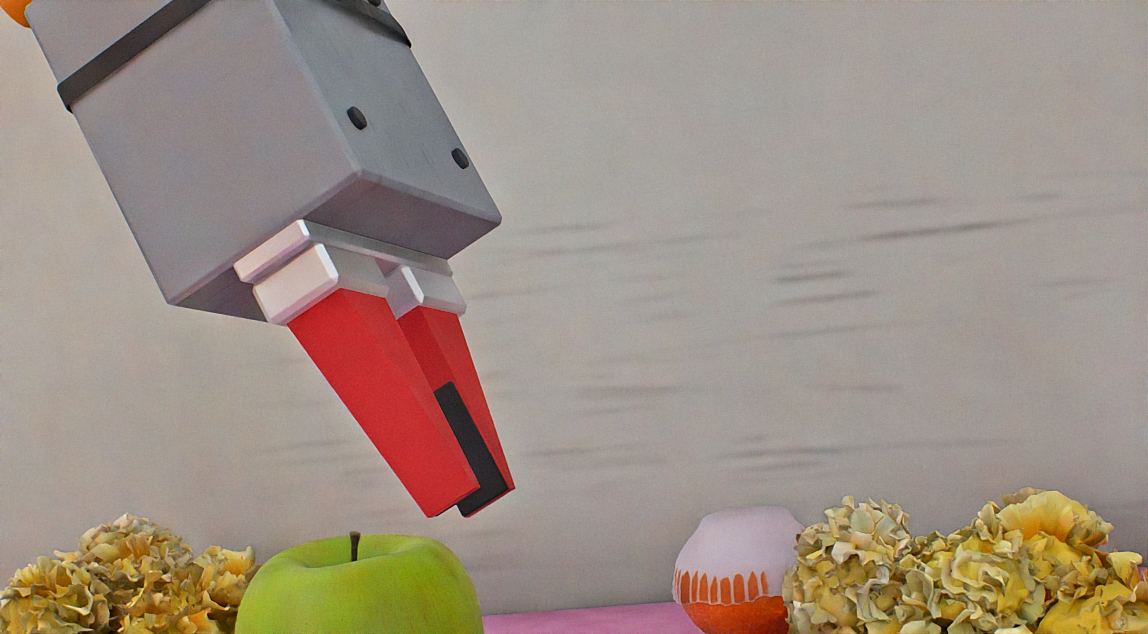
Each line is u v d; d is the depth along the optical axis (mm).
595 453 789
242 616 612
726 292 770
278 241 506
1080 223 739
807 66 753
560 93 775
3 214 832
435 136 568
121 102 523
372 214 526
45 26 533
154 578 683
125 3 526
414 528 809
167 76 520
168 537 732
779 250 764
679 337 776
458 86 783
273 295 509
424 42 784
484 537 804
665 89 766
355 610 590
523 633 764
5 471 846
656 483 785
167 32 521
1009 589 562
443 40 782
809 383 768
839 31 749
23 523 847
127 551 727
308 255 507
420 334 549
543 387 791
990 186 744
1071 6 730
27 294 834
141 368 827
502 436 797
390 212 531
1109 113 732
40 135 824
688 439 781
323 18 540
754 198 764
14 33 821
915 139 748
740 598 674
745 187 764
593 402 787
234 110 512
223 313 536
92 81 526
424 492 518
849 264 759
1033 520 610
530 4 773
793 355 768
